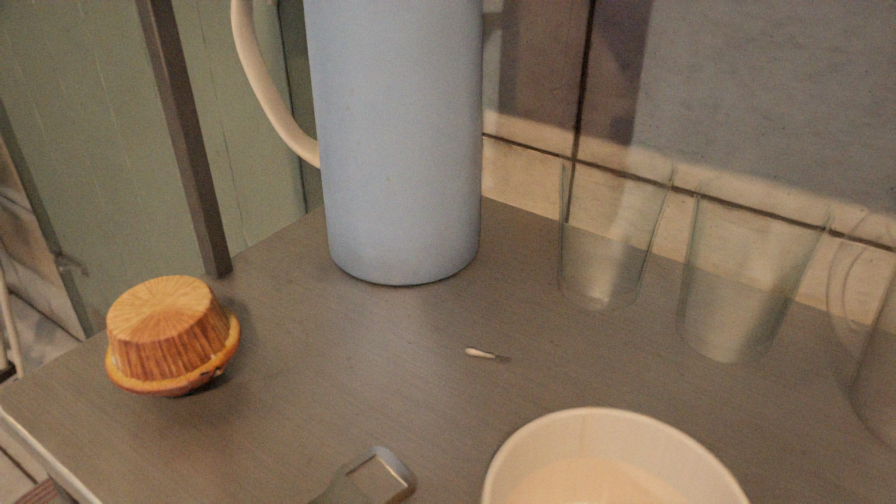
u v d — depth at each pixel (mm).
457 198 445
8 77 1182
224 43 764
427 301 453
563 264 490
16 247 1673
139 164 1034
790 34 423
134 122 981
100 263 1343
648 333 424
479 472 335
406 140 404
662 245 551
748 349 412
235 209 923
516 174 608
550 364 401
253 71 459
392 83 384
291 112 751
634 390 382
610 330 427
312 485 328
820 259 478
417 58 378
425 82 387
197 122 415
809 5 410
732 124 471
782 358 405
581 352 410
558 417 282
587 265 489
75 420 364
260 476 333
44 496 1328
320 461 341
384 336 422
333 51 384
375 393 381
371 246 450
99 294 1436
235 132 835
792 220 479
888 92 406
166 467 338
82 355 408
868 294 470
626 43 490
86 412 369
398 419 364
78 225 1318
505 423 362
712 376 392
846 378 390
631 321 435
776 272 503
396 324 432
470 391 382
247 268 486
